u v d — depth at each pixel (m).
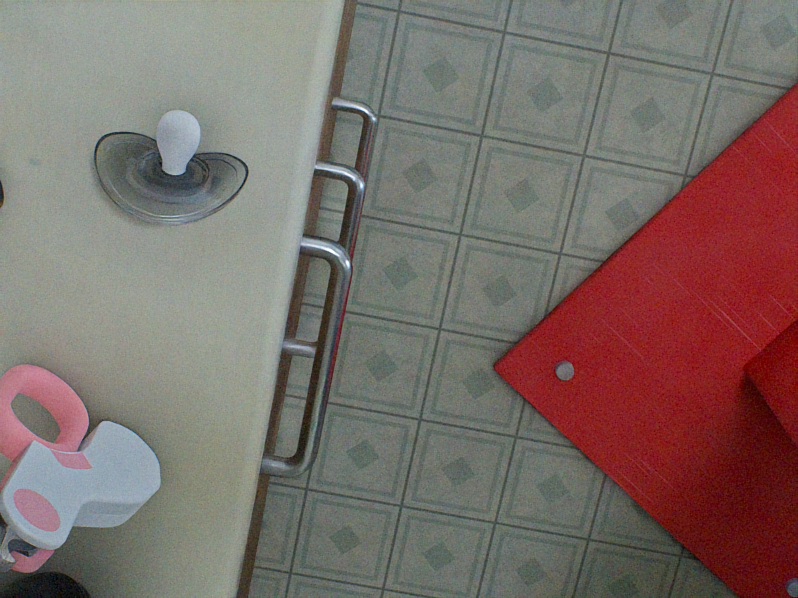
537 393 1.338
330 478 1.381
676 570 1.412
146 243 0.499
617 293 1.307
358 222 0.766
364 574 1.414
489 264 1.311
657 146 1.275
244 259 0.501
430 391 1.351
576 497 1.387
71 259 0.501
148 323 0.509
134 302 0.506
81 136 0.487
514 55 1.250
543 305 1.324
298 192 0.495
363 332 1.332
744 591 1.405
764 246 1.292
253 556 1.221
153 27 0.475
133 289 0.505
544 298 1.321
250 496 0.536
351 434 1.366
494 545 1.403
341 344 1.336
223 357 0.513
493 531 1.398
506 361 1.328
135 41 0.477
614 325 1.317
